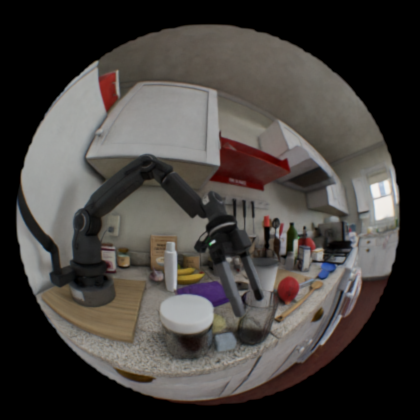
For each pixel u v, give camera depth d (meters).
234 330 0.171
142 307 0.227
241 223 0.835
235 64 0.549
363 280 0.619
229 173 0.784
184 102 0.476
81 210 0.175
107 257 0.388
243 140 0.974
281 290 0.257
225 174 0.802
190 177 0.578
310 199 1.142
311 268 0.454
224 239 0.203
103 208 0.218
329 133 1.091
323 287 0.243
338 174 1.740
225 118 0.958
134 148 0.366
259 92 0.902
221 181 0.824
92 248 0.194
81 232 0.179
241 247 0.192
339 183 1.373
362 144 0.666
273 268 0.246
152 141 0.399
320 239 0.800
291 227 0.638
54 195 0.165
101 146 0.317
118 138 0.352
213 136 0.483
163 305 0.138
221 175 0.819
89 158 0.303
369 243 0.705
